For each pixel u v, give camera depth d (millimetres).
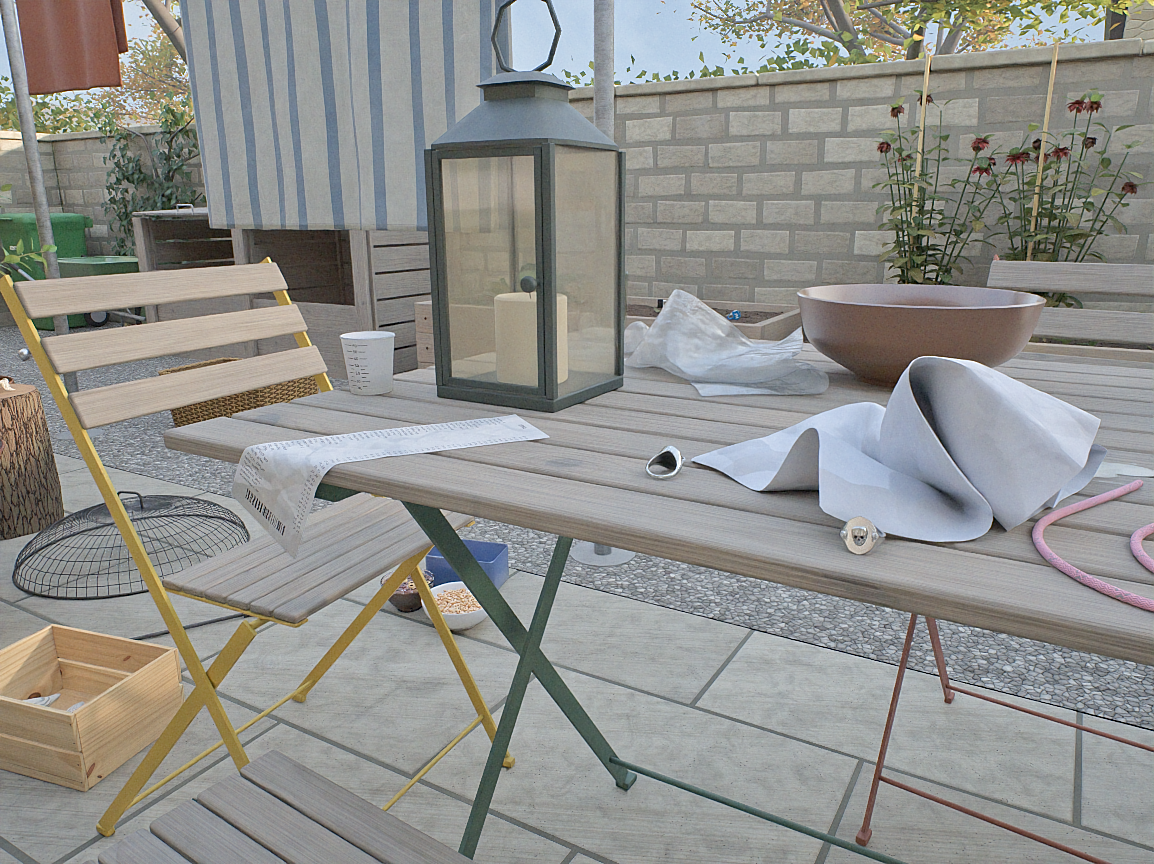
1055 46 2983
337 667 1705
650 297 4380
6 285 1015
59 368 1014
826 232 3897
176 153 5838
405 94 2033
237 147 2347
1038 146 3277
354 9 2009
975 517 459
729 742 1460
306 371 1331
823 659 1728
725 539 443
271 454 605
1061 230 3001
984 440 442
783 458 551
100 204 6707
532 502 500
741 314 3990
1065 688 1617
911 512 453
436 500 532
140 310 5709
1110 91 3235
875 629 1846
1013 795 1325
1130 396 772
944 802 1186
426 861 597
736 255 4142
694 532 453
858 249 3840
